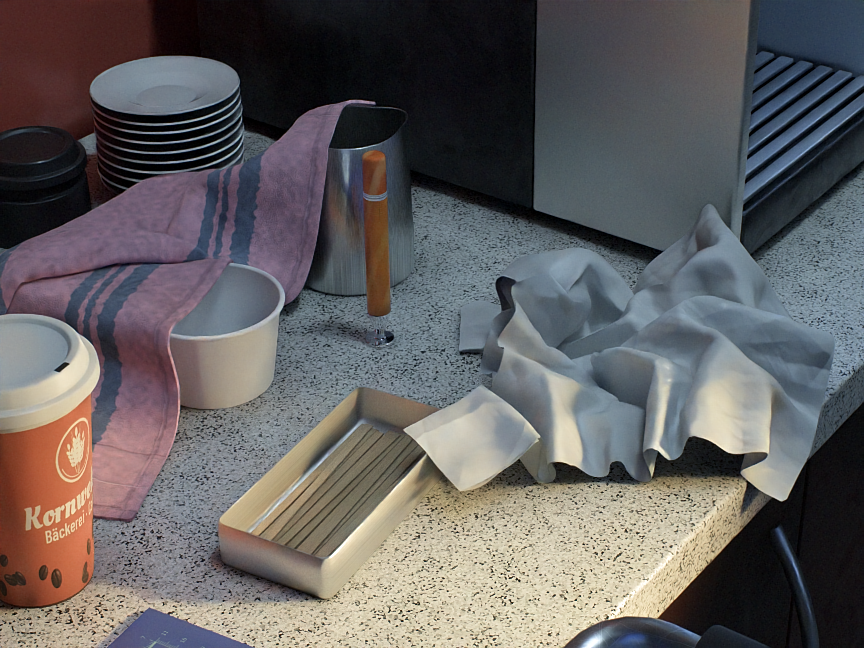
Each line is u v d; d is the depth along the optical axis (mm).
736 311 1114
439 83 1354
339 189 1230
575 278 1158
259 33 1449
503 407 1076
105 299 1147
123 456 1097
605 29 1239
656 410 1064
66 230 1206
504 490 1068
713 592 1141
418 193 1406
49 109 1480
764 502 1112
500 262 1308
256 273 1180
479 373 1179
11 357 925
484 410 1078
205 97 1362
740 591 1183
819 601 1332
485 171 1364
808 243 1327
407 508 1043
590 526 1037
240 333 1112
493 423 1071
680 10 1195
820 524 1278
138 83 1396
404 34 1354
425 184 1419
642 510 1049
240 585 995
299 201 1225
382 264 1178
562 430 1061
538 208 1347
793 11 1470
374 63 1386
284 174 1220
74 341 935
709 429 1049
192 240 1220
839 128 1370
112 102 1353
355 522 1028
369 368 1186
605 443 1080
